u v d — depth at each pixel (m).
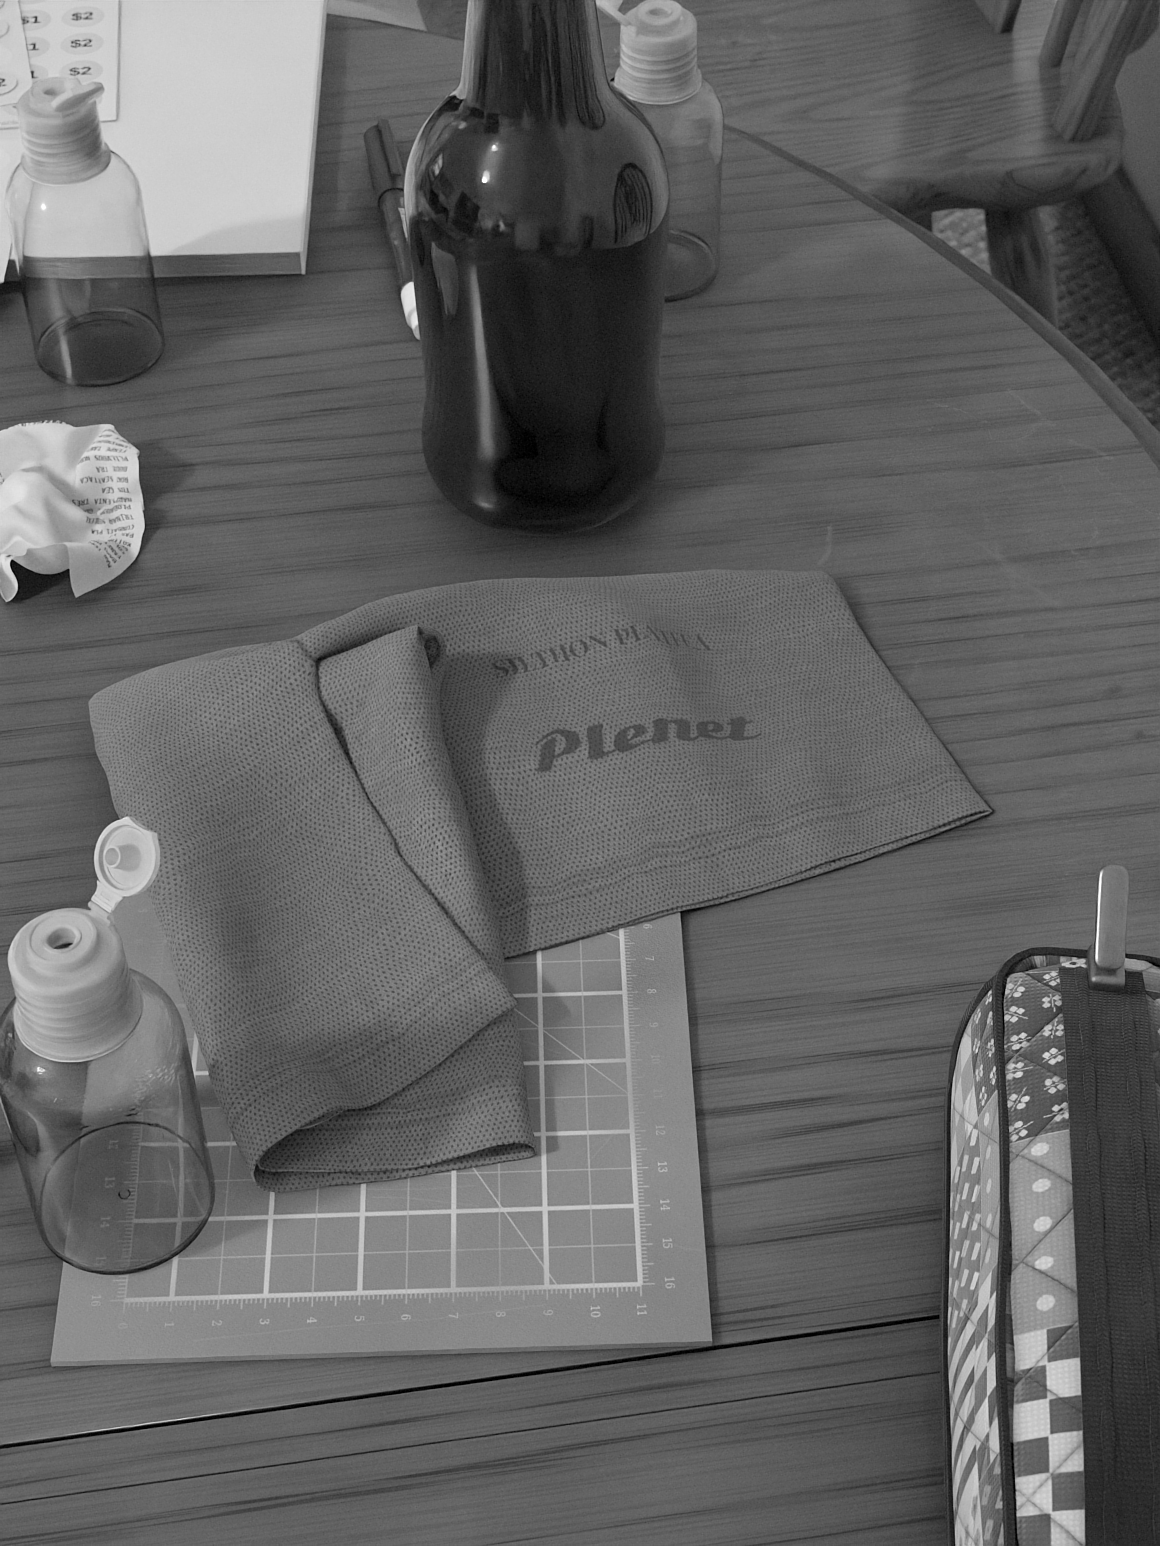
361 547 0.907
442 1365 0.677
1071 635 0.870
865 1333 0.683
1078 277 2.299
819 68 1.715
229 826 0.782
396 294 1.012
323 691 0.805
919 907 0.786
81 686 0.859
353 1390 0.672
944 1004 0.760
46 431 0.926
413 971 0.751
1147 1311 0.588
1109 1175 0.614
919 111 1.673
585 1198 0.710
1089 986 0.654
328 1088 0.722
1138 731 0.838
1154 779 0.823
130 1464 0.658
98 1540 0.644
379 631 0.818
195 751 0.796
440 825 0.774
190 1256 0.699
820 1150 0.723
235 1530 0.645
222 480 0.934
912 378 0.970
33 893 0.795
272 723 0.801
